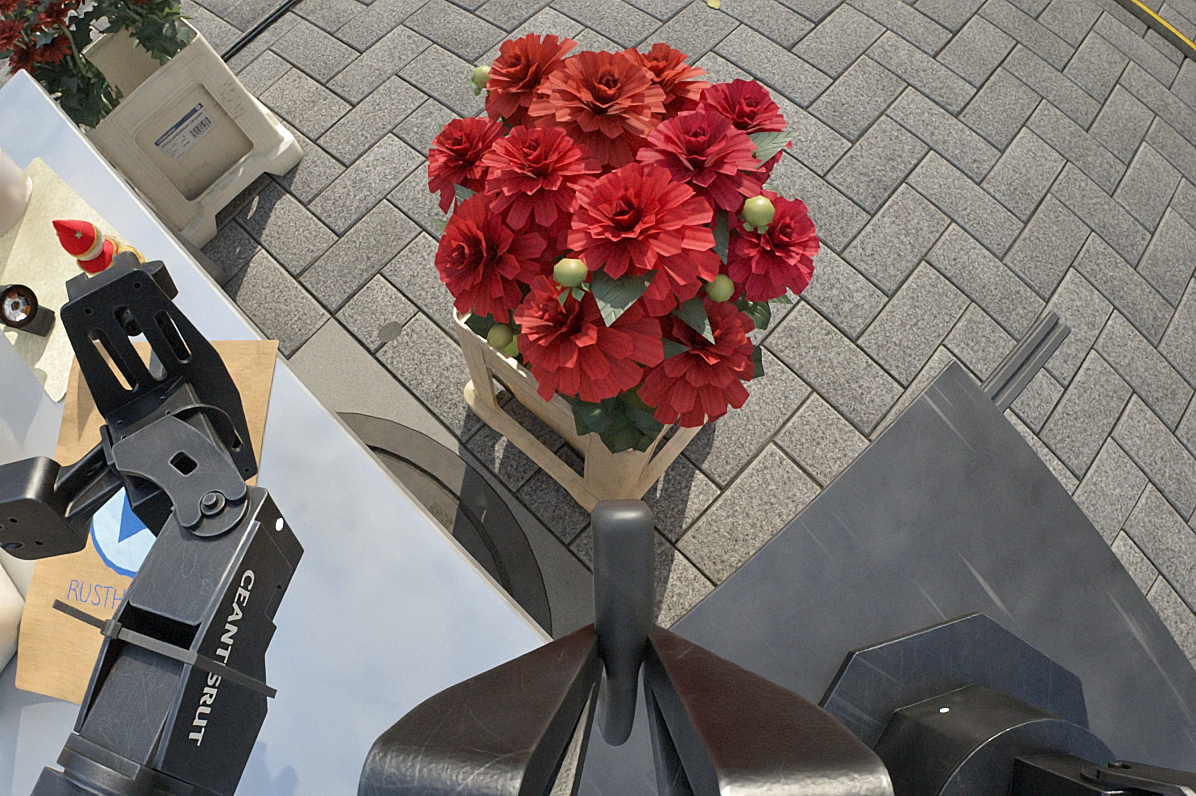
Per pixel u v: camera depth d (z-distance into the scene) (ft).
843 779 0.184
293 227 3.550
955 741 0.764
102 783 0.521
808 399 2.842
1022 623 0.954
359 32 3.821
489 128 1.383
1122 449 2.452
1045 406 2.573
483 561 2.962
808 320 2.902
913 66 3.065
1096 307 2.596
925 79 3.035
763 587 1.070
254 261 3.551
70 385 1.538
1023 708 0.758
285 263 3.506
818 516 1.076
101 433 0.882
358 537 1.318
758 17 3.313
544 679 0.313
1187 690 0.840
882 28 3.153
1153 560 2.301
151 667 0.626
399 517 1.310
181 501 0.716
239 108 3.110
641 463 2.157
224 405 1.033
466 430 3.105
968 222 2.829
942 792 0.713
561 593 2.868
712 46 3.333
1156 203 2.606
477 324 1.730
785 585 1.063
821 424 2.794
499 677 0.316
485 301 1.321
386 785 0.220
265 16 4.047
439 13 3.735
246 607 0.697
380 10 3.838
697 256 1.172
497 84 1.376
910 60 3.076
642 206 1.103
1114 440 2.471
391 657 1.254
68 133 1.789
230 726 0.682
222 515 0.709
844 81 3.123
